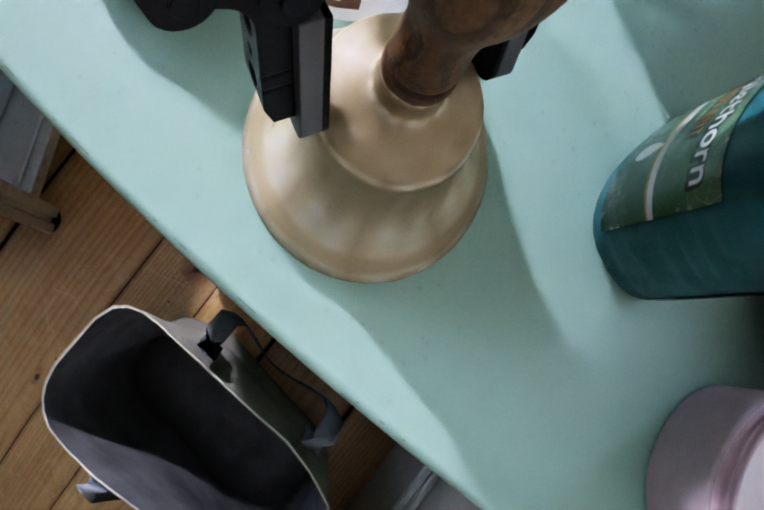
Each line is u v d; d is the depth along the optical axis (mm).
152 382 839
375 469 887
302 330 185
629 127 215
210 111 188
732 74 229
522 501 192
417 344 191
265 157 178
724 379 212
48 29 180
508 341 197
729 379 212
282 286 186
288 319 185
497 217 201
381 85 128
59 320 825
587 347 202
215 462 842
